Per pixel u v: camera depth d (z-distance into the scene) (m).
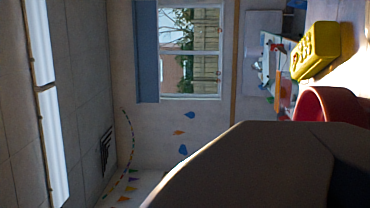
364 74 0.467
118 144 5.097
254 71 4.467
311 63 0.591
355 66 0.496
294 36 3.901
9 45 2.343
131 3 4.365
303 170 0.050
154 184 4.689
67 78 3.311
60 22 3.136
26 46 2.561
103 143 4.815
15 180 2.437
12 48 2.379
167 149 5.054
